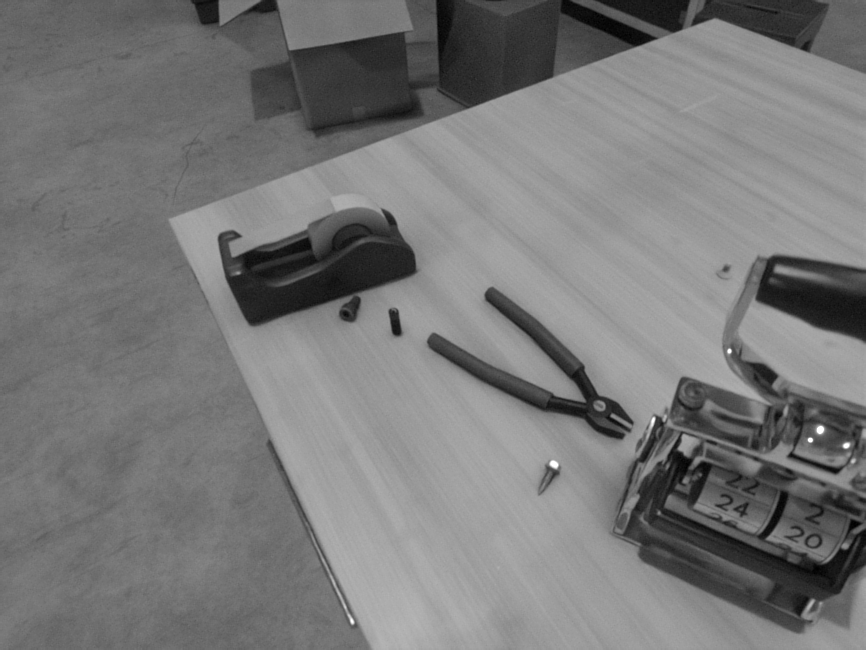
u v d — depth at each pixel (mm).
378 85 2033
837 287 191
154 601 1011
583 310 434
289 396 394
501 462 353
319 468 356
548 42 1954
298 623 975
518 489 340
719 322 419
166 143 2079
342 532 328
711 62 698
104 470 1191
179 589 1022
